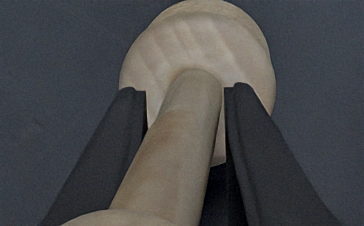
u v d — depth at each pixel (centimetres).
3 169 16.2
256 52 13.3
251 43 13.3
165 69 13.3
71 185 9.1
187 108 10.3
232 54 13.3
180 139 8.9
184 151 8.5
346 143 16.0
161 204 6.8
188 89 11.5
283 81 15.9
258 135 9.9
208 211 16.1
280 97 16.0
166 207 6.8
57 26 15.9
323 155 16.0
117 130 10.1
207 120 10.3
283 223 8.4
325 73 15.9
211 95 11.7
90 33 15.9
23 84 16.0
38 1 15.9
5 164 16.2
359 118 16.0
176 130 9.2
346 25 15.8
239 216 9.3
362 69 15.9
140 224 5.4
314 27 15.9
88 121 16.1
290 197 8.8
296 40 15.9
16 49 16.0
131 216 5.5
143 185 7.2
